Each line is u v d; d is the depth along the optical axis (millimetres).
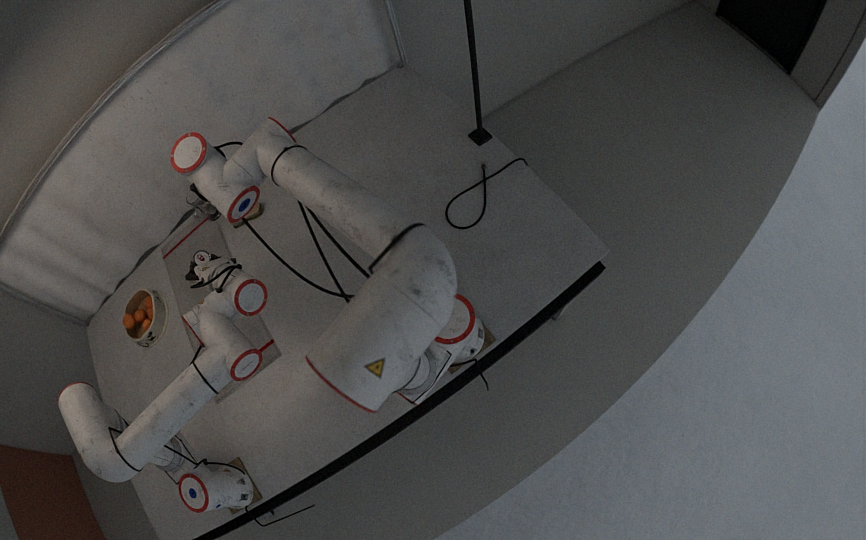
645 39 2536
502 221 1193
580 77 2434
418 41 1613
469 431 1751
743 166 2023
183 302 1252
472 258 1163
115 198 1084
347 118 1439
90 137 859
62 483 1591
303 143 1427
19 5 378
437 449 1738
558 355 1822
